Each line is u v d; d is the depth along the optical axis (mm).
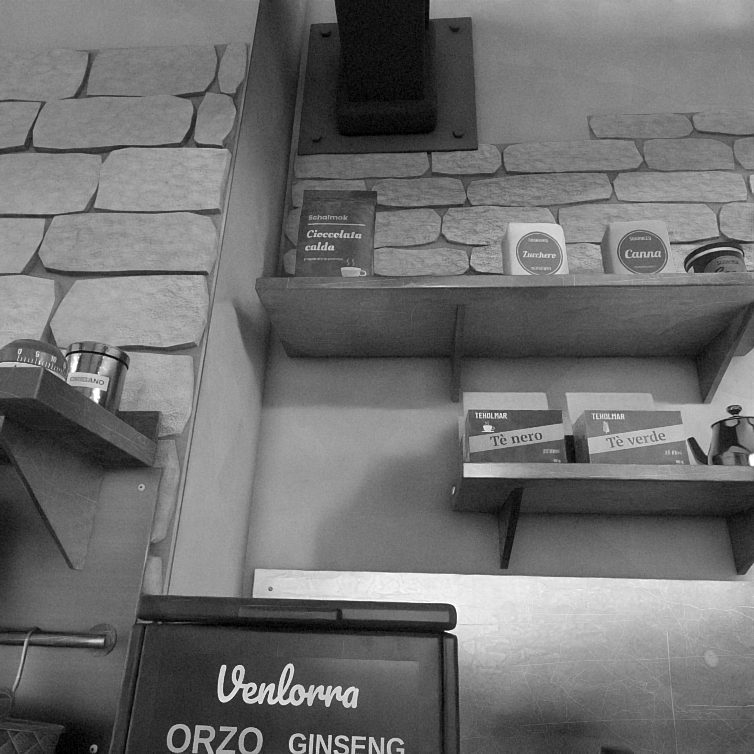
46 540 681
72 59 1018
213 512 817
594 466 744
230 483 891
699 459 896
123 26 1051
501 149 1266
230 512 891
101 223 864
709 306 886
